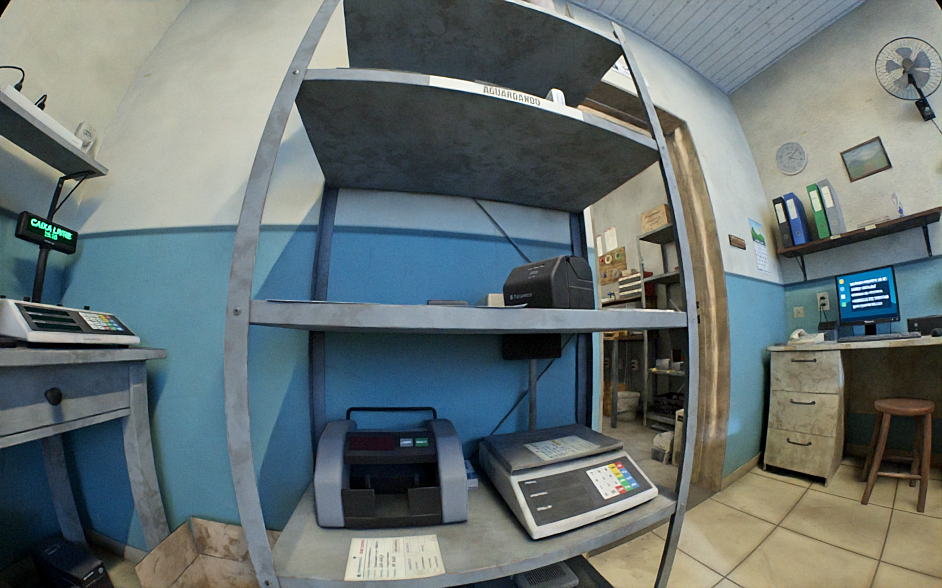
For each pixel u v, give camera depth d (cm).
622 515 43.1
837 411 71.1
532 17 53.7
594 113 223.4
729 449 104.8
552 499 44.9
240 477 26.5
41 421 15.7
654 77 125.6
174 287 57.8
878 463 43.5
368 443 49.2
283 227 68.6
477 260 81.5
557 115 46.8
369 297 72.8
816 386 84.3
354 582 28.2
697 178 125.2
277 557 29.0
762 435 115.8
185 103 61.3
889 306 62.1
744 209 132.1
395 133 52.2
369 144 55.1
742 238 125.9
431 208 80.0
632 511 43.7
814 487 71.3
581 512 42.0
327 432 49.9
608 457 55.5
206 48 64.0
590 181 70.0
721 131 140.5
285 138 70.9
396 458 48.1
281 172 69.7
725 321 112.8
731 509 84.2
